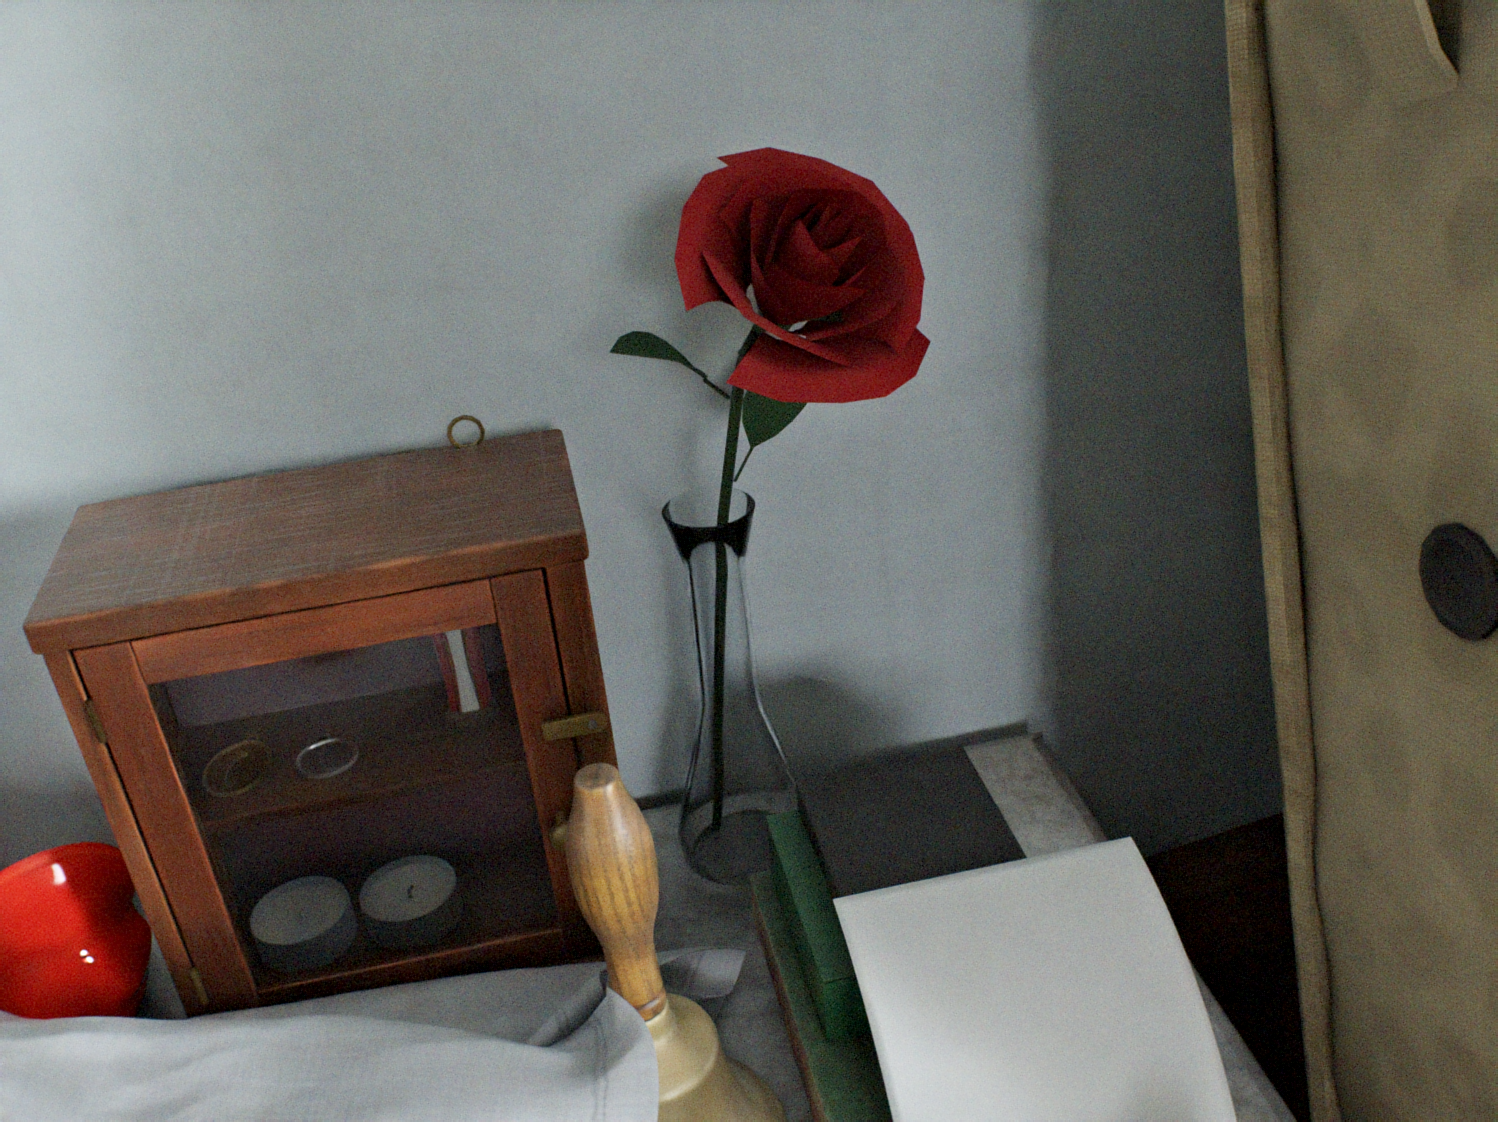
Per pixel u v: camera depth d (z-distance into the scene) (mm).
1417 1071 402
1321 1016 452
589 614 465
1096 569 641
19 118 467
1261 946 694
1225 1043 491
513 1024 502
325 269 510
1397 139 330
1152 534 638
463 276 521
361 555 445
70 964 514
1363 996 427
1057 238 560
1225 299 588
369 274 514
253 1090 399
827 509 598
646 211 523
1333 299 368
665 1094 429
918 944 412
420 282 519
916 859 443
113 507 493
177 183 486
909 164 534
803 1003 449
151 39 463
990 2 511
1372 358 357
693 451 573
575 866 399
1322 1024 452
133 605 430
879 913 419
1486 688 344
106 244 491
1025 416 596
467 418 507
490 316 530
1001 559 628
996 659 654
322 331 520
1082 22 522
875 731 660
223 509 483
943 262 556
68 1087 379
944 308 565
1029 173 545
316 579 437
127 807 465
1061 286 571
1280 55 372
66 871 508
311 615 445
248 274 505
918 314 419
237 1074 401
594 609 599
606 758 494
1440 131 314
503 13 481
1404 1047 407
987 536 621
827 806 469
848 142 525
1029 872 428
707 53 500
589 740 489
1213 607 665
